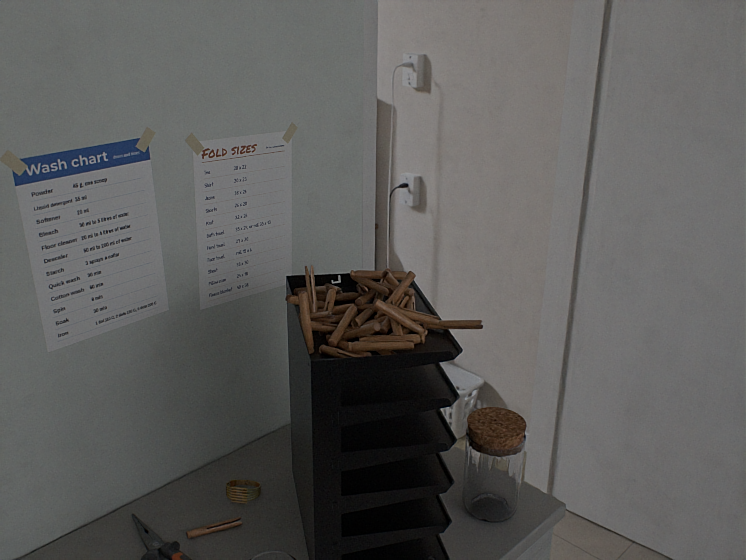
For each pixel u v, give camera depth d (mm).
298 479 1294
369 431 1151
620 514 2534
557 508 1335
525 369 2918
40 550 1218
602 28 2160
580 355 2462
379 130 3127
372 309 1181
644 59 2071
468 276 2997
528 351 2885
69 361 1180
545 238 2699
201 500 1340
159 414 1335
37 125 1048
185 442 1395
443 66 2815
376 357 1011
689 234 2125
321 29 1366
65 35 1043
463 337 3101
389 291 1190
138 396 1292
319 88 1400
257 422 1517
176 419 1365
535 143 2626
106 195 1150
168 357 1316
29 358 1131
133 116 1148
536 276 2769
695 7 1952
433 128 2925
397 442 1120
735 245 2053
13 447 1151
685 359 2235
